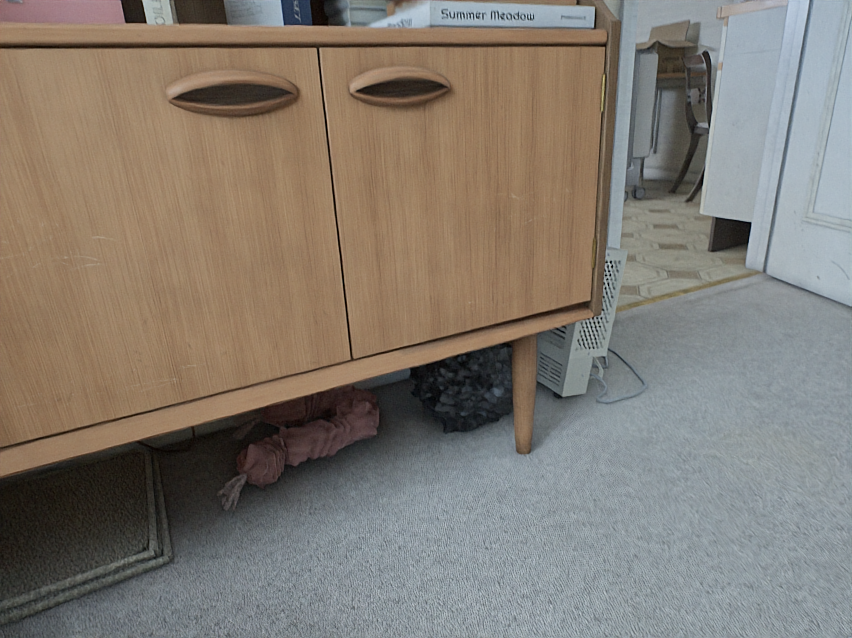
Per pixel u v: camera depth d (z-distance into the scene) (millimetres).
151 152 577
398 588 751
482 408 1091
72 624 724
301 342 717
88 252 578
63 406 611
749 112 1992
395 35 651
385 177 702
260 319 683
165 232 605
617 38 793
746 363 1318
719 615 687
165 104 570
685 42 3629
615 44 794
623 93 1373
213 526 885
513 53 732
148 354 635
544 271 869
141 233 595
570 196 848
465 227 779
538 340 1251
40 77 518
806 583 724
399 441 1085
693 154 3562
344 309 731
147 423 655
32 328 575
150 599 756
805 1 1671
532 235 837
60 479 989
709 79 3072
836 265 1635
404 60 669
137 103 558
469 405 1075
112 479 981
